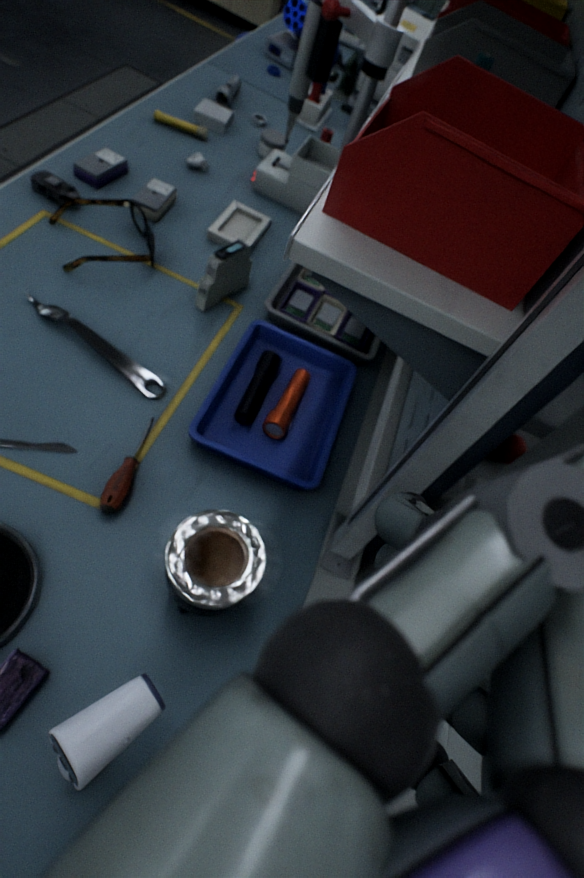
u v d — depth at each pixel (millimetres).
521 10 649
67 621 476
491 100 388
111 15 2896
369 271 334
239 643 515
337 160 831
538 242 321
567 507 60
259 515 600
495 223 321
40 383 602
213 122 1039
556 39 586
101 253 752
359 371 793
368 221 349
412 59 607
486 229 326
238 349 688
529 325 302
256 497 612
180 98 1077
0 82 2207
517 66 518
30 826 392
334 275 340
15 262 690
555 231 313
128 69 2621
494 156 291
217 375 696
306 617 55
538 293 362
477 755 365
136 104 1013
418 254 355
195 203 893
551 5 730
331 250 333
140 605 504
